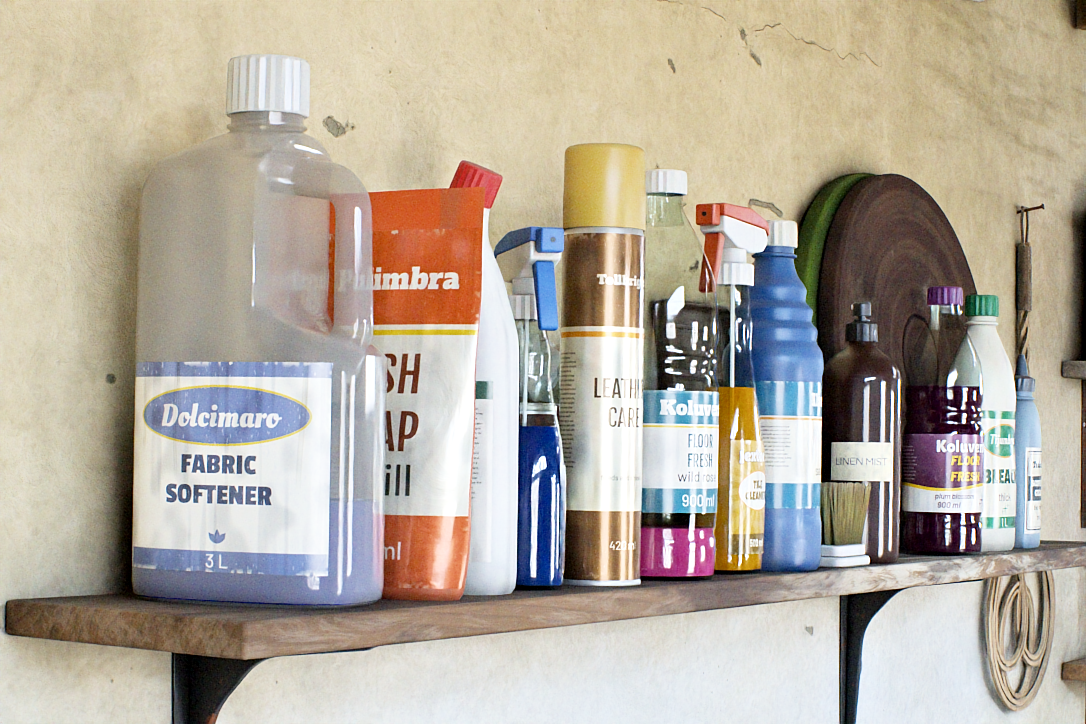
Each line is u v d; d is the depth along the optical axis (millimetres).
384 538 1403
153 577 1332
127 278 1413
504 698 1770
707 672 2048
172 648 1239
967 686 2575
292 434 1303
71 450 1371
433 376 1409
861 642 2284
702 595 1636
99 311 1392
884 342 2218
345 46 1602
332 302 1462
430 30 1689
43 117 1350
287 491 1302
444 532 1400
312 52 1570
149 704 1427
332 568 1306
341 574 1310
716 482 1678
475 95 1739
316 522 1302
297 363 1304
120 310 1408
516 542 1485
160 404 1333
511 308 1547
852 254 2177
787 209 2187
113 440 1402
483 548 1457
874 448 1938
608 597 1525
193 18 1465
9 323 1327
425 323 1417
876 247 2228
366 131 1623
